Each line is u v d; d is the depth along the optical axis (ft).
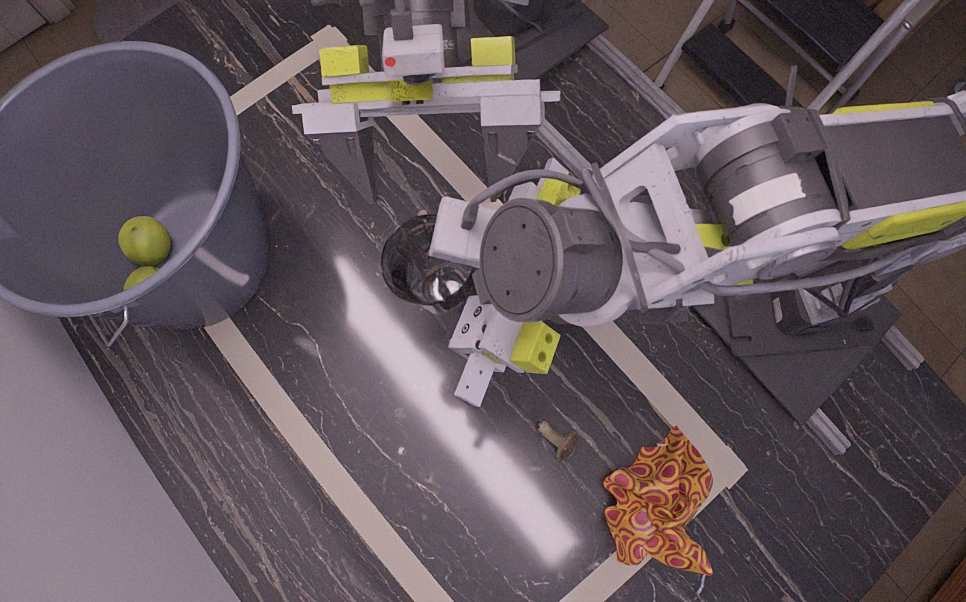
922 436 2.551
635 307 1.065
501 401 2.592
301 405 2.581
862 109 1.064
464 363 2.635
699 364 2.638
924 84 5.950
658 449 2.468
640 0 6.166
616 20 6.088
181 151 2.568
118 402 2.574
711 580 2.396
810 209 0.915
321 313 2.689
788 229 0.916
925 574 4.657
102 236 2.538
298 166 2.882
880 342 2.667
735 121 0.978
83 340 2.647
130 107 2.281
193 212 2.797
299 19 3.120
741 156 0.963
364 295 2.712
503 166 1.498
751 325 2.563
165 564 2.060
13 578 1.381
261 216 2.436
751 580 2.394
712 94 5.859
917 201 1.018
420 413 2.577
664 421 2.572
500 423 2.568
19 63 5.958
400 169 2.878
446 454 2.532
